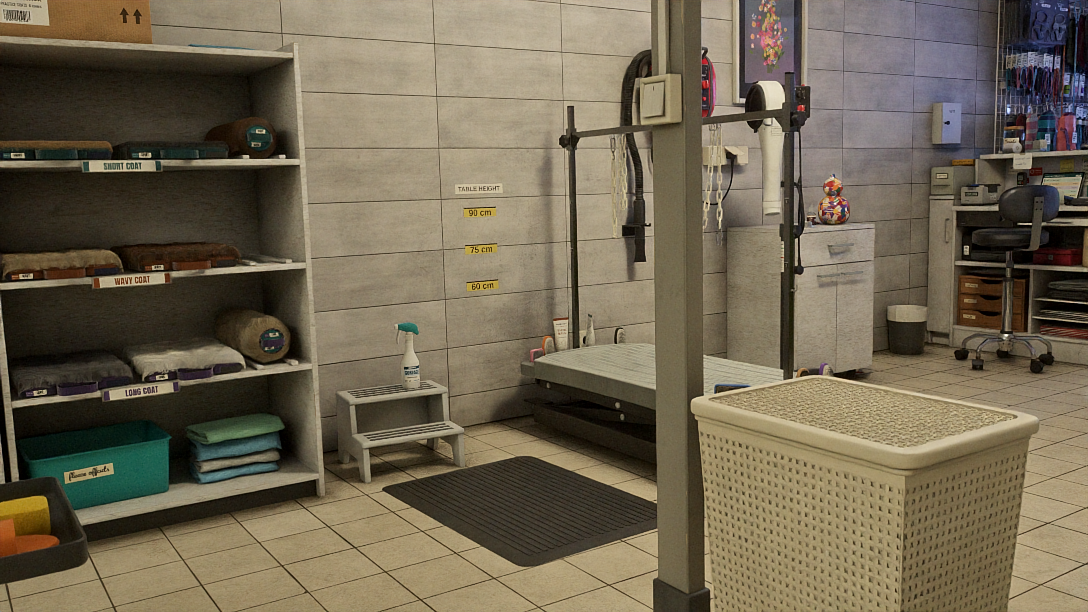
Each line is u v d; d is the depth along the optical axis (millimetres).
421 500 2937
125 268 2873
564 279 4070
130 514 2707
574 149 3837
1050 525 2603
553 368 3607
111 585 2376
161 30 3088
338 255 3495
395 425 3502
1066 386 4297
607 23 4070
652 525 2676
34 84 2892
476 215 3800
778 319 4342
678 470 1760
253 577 2401
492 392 3921
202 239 3209
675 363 1739
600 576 2347
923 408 1527
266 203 3203
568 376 3536
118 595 2315
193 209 3184
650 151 4267
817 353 4347
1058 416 3770
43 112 2912
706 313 4551
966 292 5316
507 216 3882
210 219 3218
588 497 2921
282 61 2905
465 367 3839
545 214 3985
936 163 5442
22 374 2572
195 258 2749
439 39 3640
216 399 3285
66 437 2945
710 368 3427
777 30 4626
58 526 1183
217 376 2807
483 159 3796
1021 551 2429
